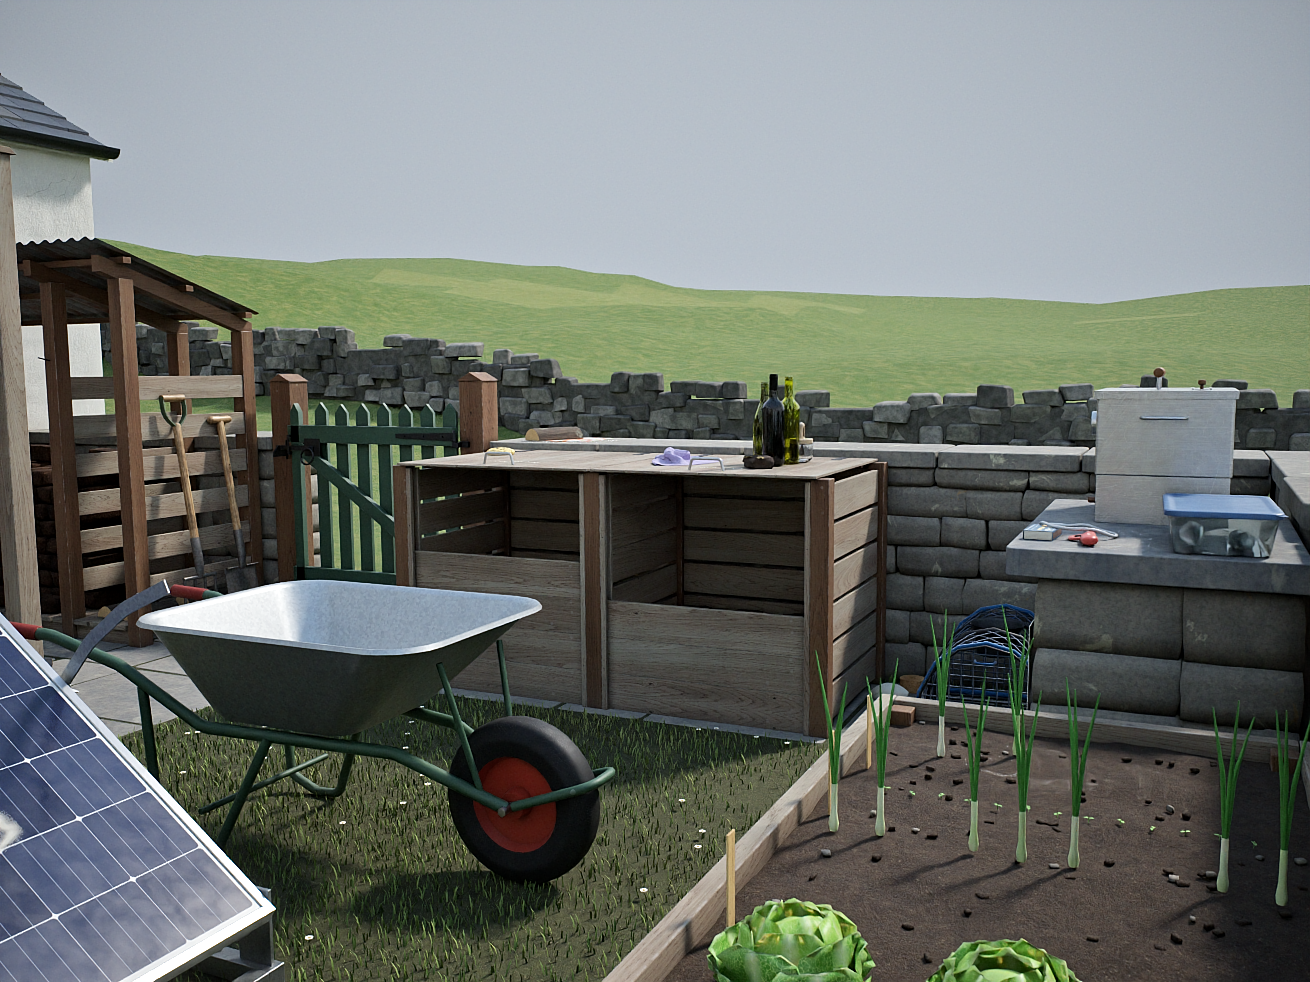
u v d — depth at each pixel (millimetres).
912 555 4220
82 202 6644
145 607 4916
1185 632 2317
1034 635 2446
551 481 4758
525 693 4105
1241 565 2234
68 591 5056
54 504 5036
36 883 1941
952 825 1765
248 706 2670
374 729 3720
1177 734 2094
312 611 3140
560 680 4037
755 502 4387
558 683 4042
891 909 1492
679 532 4513
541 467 3936
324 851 2803
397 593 3064
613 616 3921
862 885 1563
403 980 2192
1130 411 2751
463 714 3918
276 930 2407
